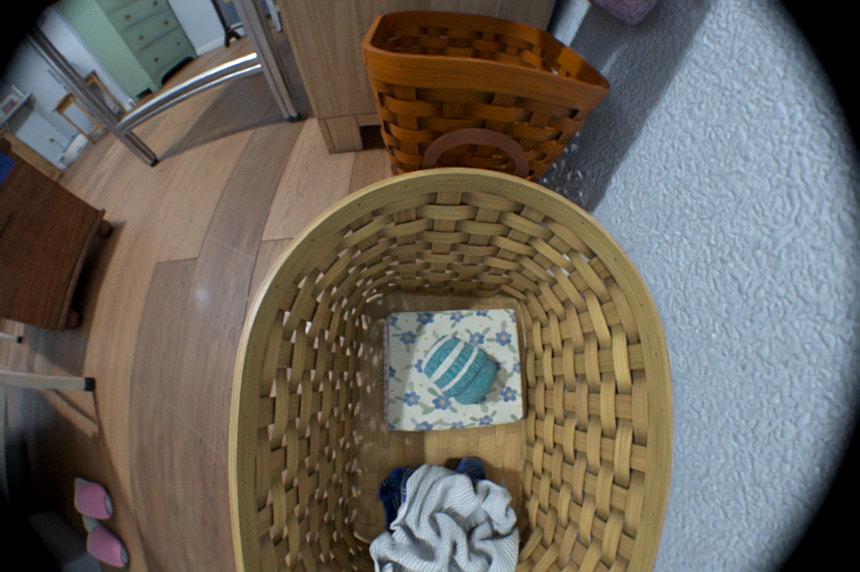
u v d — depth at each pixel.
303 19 0.208
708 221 0.104
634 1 0.073
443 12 0.200
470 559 0.154
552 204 0.185
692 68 0.075
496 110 0.161
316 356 0.230
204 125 0.605
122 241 0.424
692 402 0.111
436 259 0.296
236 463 0.105
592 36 0.163
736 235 0.081
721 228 0.093
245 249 0.404
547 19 0.205
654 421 0.124
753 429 0.053
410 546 0.162
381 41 0.196
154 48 0.763
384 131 0.217
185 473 0.248
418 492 0.198
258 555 0.093
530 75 0.125
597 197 0.242
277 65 0.383
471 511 0.194
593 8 0.139
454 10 0.215
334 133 0.437
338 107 0.377
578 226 0.183
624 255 0.159
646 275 0.177
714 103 0.070
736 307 0.083
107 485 0.189
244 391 0.126
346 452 0.266
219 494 0.244
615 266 0.171
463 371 0.222
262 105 0.611
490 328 0.305
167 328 0.344
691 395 0.114
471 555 0.159
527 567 0.167
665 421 0.114
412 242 0.272
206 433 0.282
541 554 0.172
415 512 0.181
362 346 0.344
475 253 0.281
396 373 0.285
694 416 0.106
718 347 0.096
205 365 0.324
